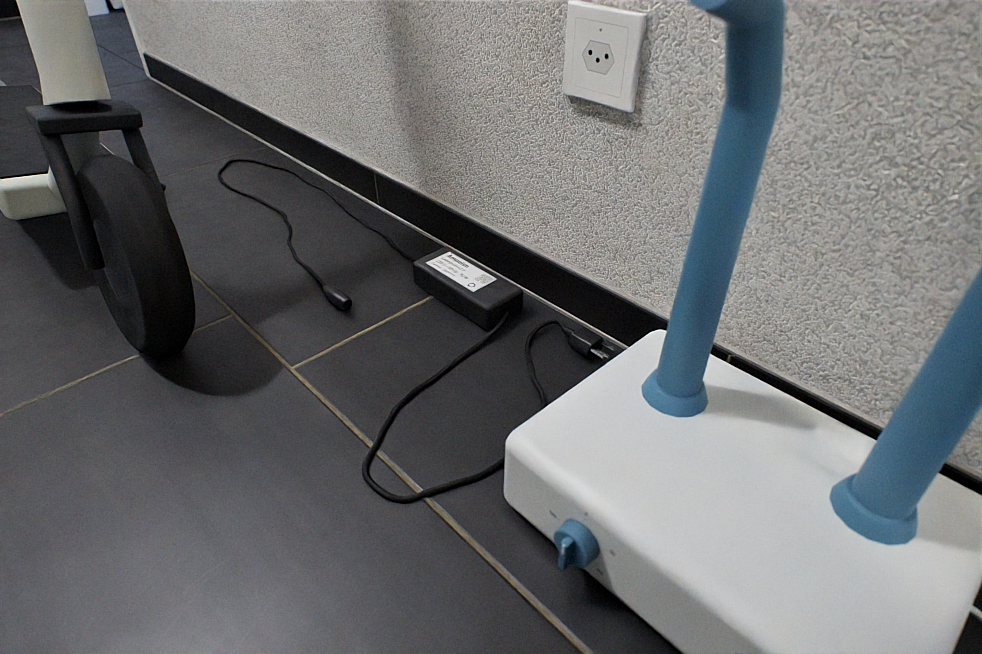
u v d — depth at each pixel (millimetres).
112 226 577
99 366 674
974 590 384
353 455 574
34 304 767
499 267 809
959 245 425
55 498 536
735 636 369
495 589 470
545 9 593
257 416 614
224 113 1283
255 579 476
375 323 736
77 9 573
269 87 1100
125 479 552
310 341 709
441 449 580
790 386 562
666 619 414
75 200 591
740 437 477
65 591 469
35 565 486
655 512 420
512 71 658
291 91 1045
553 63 614
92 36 593
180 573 480
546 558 490
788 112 470
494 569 483
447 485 541
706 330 453
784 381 567
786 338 555
